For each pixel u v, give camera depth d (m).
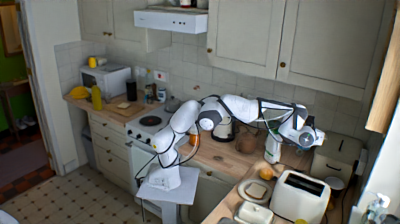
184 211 2.140
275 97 1.953
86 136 2.976
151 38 2.144
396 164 0.933
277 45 1.508
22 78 3.463
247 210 1.256
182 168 1.809
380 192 1.005
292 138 1.222
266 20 1.502
